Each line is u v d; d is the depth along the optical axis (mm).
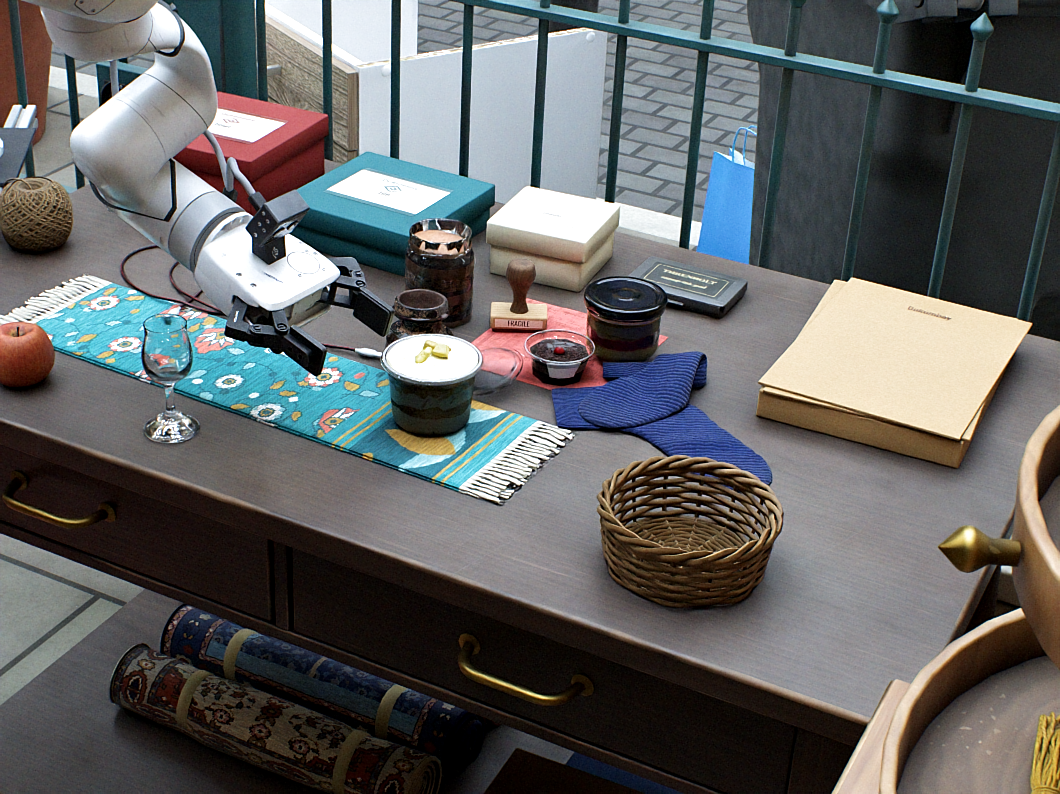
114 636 2285
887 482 1578
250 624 1622
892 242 2397
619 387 1684
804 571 1448
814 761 1360
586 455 1596
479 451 1588
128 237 1969
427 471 1552
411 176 2026
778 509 1424
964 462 1615
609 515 1398
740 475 1468
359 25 3090
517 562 1440
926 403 1638
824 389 1653
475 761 2103
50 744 2096
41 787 2030
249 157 1950
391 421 1629
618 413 1648
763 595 1415
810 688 1312
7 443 1614
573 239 1865
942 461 1606
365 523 1481
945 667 908
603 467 1578
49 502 1685
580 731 1480
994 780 876
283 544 1503
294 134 2019
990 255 2381
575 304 1870
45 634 2585
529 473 1561
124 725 2132
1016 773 882
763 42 2715
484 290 1890
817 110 2522
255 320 1533
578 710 1470
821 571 1449
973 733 908
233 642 2179
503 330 1802
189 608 2232
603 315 1708
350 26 3081
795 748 1364
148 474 1541
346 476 1545
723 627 1374
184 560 1628
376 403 1657
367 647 1560
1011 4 2059
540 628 1396
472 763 2100
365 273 1914
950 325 1786
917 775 877
